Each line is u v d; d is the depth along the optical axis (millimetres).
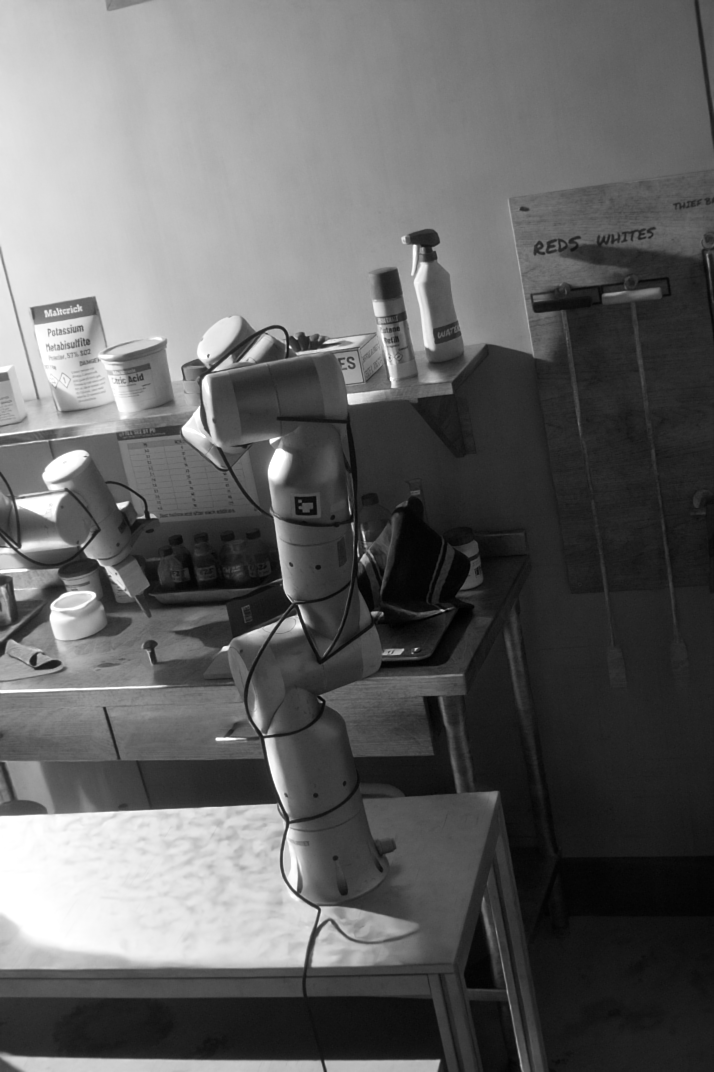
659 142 2540
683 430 2713
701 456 2721
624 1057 2752
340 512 1944
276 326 2055
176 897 2222
